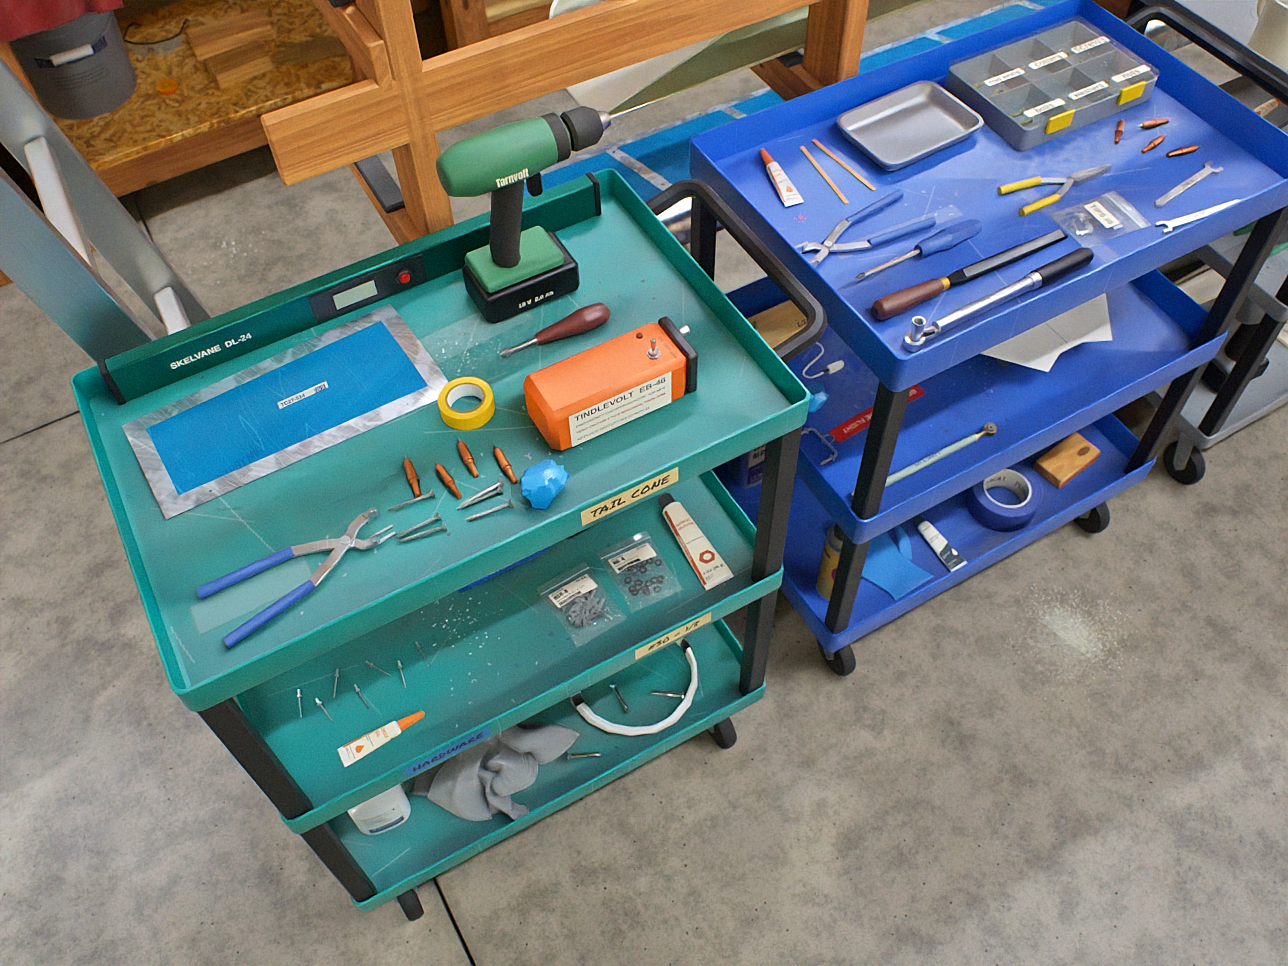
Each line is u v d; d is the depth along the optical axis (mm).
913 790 1805
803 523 1925
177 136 2556
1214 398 2057
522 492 1108
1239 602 1994
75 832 1788
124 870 1751
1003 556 1866
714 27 1407
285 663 1015
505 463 1148
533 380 1143
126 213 1542
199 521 1126
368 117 1250
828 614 1719
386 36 1189
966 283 1359
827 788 1810
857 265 1381
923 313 1331
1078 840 1748
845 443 1621
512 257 1234
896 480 1571
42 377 2382
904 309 1316
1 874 1748
